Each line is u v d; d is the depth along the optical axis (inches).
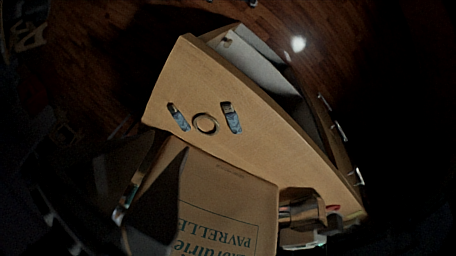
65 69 55.36
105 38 41.23
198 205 8.05
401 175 53.38
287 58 36.79
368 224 22.06
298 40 32.66
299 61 36.34
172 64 6.95
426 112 20.10
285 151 9.27
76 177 1.98
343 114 42.48
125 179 3.68
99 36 40.71
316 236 15.33
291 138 8.45
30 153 59.62
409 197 40.13
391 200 54.24
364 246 52.16
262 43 31.97
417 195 33.90
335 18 25.22
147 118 10.01
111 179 3.07
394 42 20.22
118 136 84.01
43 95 72.25
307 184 11.46
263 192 10.97
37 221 38.40
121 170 3.42
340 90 37.65
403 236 28.22
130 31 38.94
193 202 8.04
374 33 22.43
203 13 33.26
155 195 2.30
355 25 23.93
